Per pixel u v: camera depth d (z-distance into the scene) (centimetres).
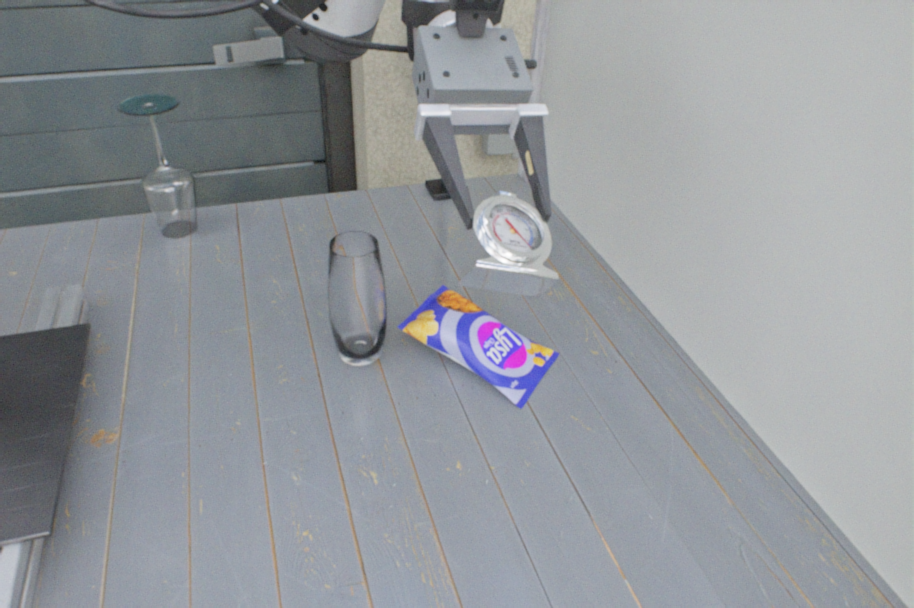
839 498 63.0
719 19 68.6
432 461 68.1
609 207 96.6
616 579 58.4
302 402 74.0
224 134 145.0
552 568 59.0
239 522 61.3
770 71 63.1
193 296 88.7
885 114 52.3
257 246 99.3
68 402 66.1
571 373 79.8
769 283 67.8
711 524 63.4
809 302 63.0
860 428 59.4
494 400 75.6
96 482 64.1
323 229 104.1
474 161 150.2
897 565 57.7
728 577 59.0
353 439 70.0
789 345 66.4
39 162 136.0
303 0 61.7
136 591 55.4
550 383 78.3
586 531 62.2
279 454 67.9
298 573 57.5
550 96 109.4
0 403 65.6
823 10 56.3
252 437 69.6
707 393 78.1
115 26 125.8
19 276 90.5
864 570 60.1
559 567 59.1
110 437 68.6
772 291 67.5
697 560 60.3
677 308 84.1
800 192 62.0
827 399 62.7
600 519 63.4
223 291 89.9
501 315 88.4
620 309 90.7
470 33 56.1
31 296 87.1
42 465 59.8
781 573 59.5
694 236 78.5
